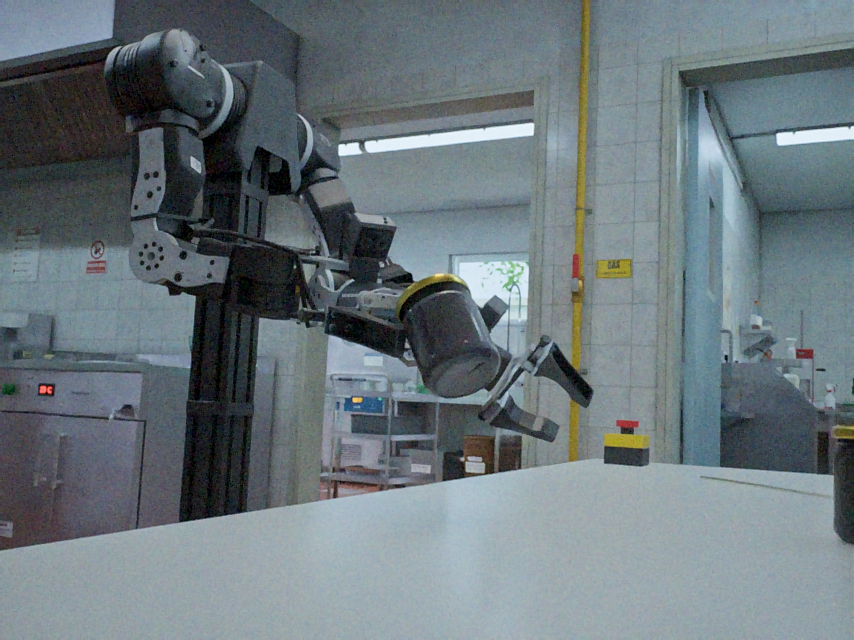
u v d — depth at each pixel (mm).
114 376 3043
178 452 3146
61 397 3153
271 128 1099
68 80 3985
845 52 2815
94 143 4125
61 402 3150
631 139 3089
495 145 6464
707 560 535
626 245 3053
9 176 4444
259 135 1074
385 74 3607
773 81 4992
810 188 7239
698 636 349
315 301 876
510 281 14140
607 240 3087
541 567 485
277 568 447
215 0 3324
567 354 3106
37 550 465
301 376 3617
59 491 3102
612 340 3037
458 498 824
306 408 3618
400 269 1149
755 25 2935
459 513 710
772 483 1215
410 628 340
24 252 4518
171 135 944
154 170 939
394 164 7110
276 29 3681
